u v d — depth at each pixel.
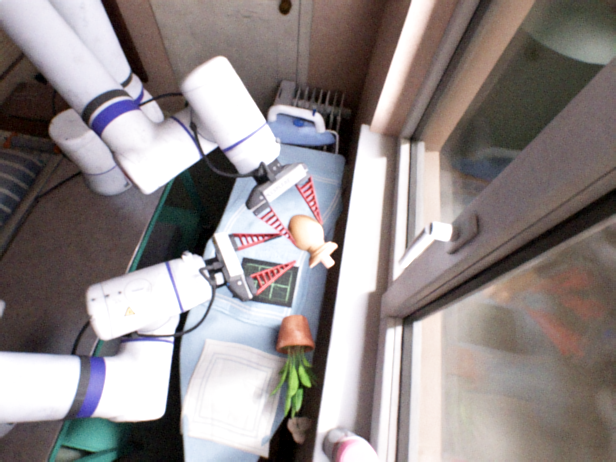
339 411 0.692
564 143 0.262
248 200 0.637
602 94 0.231
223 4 1.510
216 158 2.235
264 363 0.872
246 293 0.620
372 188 0.969
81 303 1.038
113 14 1.585
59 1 0.735
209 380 0.843
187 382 0.837
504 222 0.327
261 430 0.799
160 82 2.026
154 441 1.466
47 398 0.474
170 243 1.590
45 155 1.474
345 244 0.878
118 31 1.664
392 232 0.885
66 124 1.017
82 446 1.272
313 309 0.950
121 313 0.523
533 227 0.314
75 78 0.567
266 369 0.865
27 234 1.132
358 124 1.646
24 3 0.550
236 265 0.580
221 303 0.937
